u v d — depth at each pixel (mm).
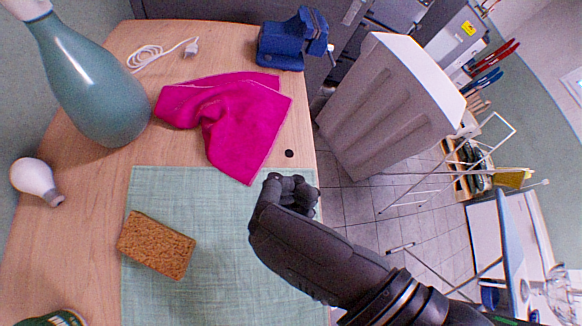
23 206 141
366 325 66
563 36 816
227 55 390
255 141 318
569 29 748
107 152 231
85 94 141
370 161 1159
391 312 64
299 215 111
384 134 970
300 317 236
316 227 102
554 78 991
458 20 912
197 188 267
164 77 317
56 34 90
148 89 296
